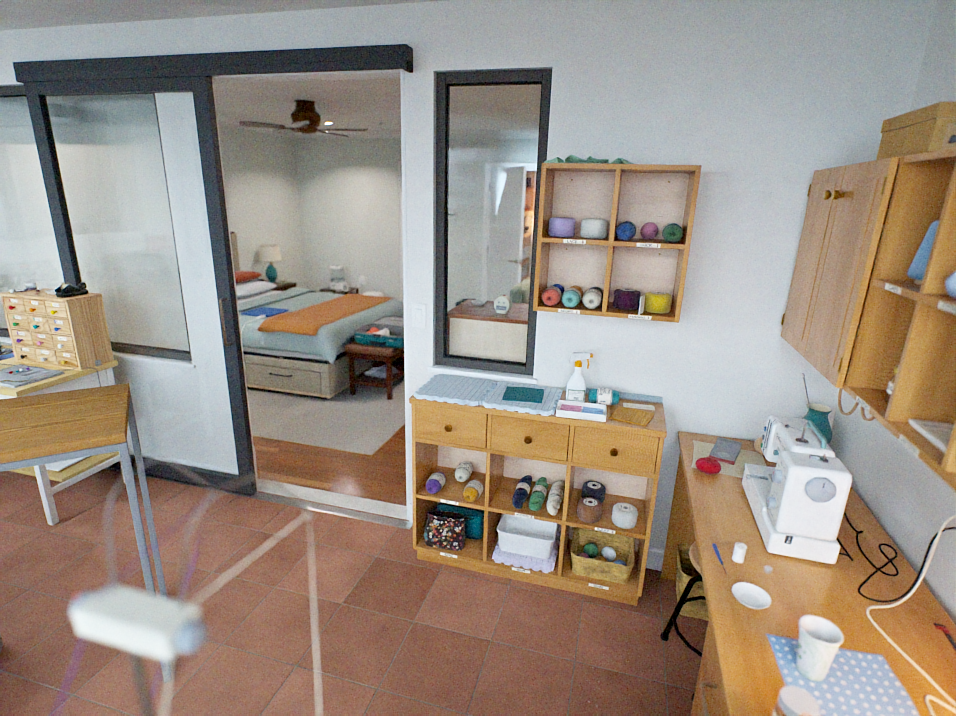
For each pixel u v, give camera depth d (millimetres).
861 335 1448
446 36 2178
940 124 1251
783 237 2053
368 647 2096
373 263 7249
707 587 1390
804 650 1119
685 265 1952
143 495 2155
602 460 2165
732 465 2039
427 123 2297
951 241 1127
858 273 1454
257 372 4628
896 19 1783
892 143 1458
